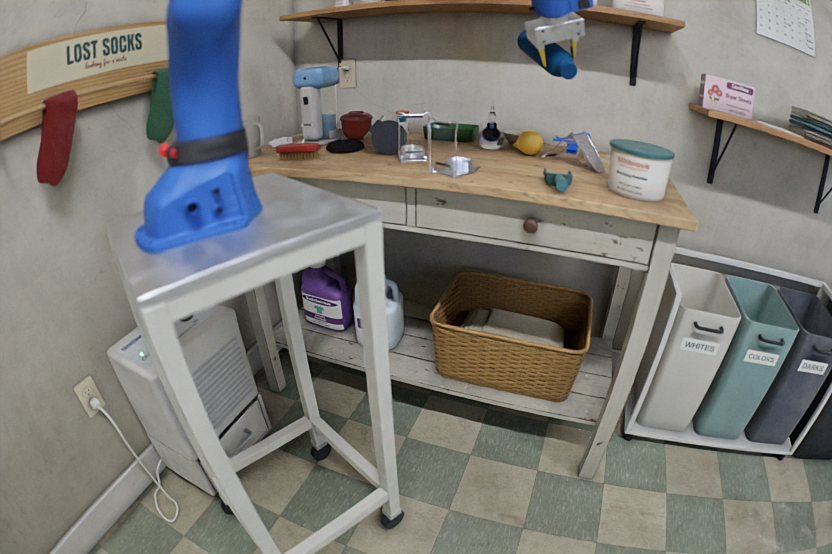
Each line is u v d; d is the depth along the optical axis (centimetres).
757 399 112.1
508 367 125.7
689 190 126.4
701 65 105.3
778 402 109.1
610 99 123.0
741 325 107.1
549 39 77.8
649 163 80.6
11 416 66.3
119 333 103.0
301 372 112.3
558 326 141.6
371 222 65.7
